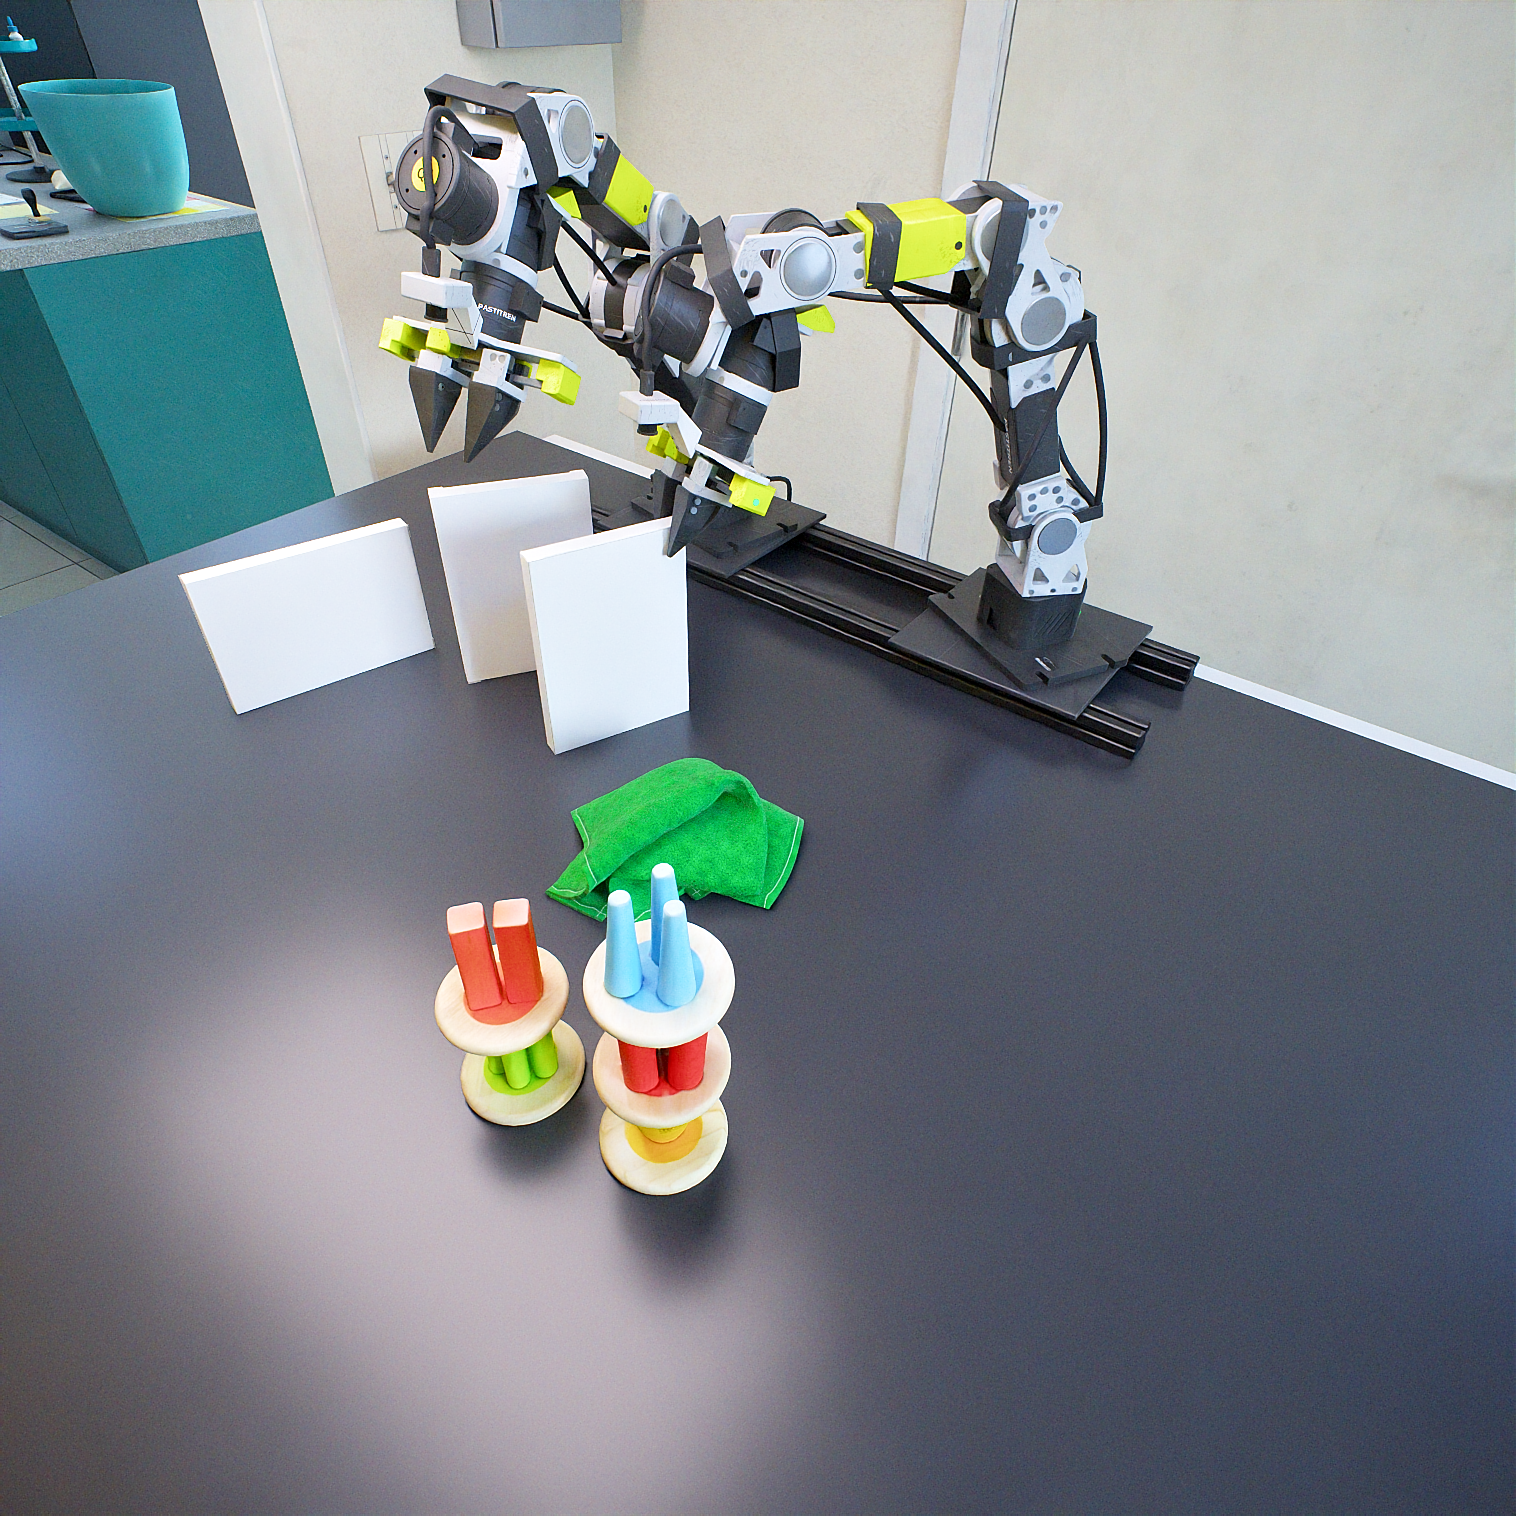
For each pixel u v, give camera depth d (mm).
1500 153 1021
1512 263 1056
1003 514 909
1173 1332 522
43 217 2169
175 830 799
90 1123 600
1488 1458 483
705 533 1142
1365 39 1039
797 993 686
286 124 1232
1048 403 812
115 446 2307
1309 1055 658
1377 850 815
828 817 830
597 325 907
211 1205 562
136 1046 642
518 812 825
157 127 2169
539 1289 530
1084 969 709
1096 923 744
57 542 3013
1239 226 1184
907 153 1376
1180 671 977
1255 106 1120
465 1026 559
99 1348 505
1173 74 1150
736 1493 463
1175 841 817
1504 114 1005
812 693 972
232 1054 638
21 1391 490
